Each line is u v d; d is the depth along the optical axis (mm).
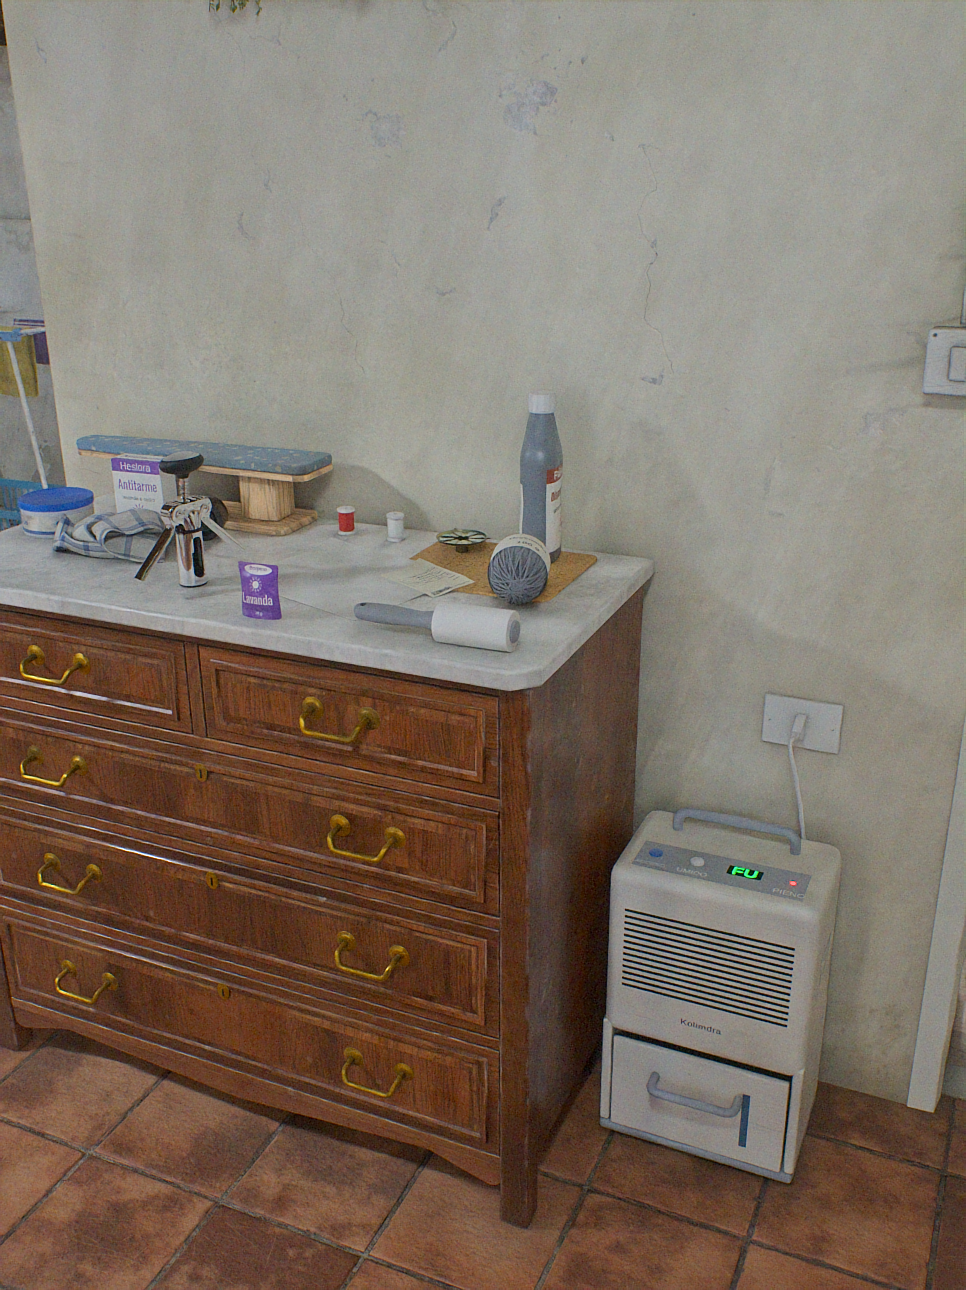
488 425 1961
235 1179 1936
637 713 1998
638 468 1885
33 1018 2165
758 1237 1824
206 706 1747
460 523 2041
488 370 1930
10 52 2085
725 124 1669
